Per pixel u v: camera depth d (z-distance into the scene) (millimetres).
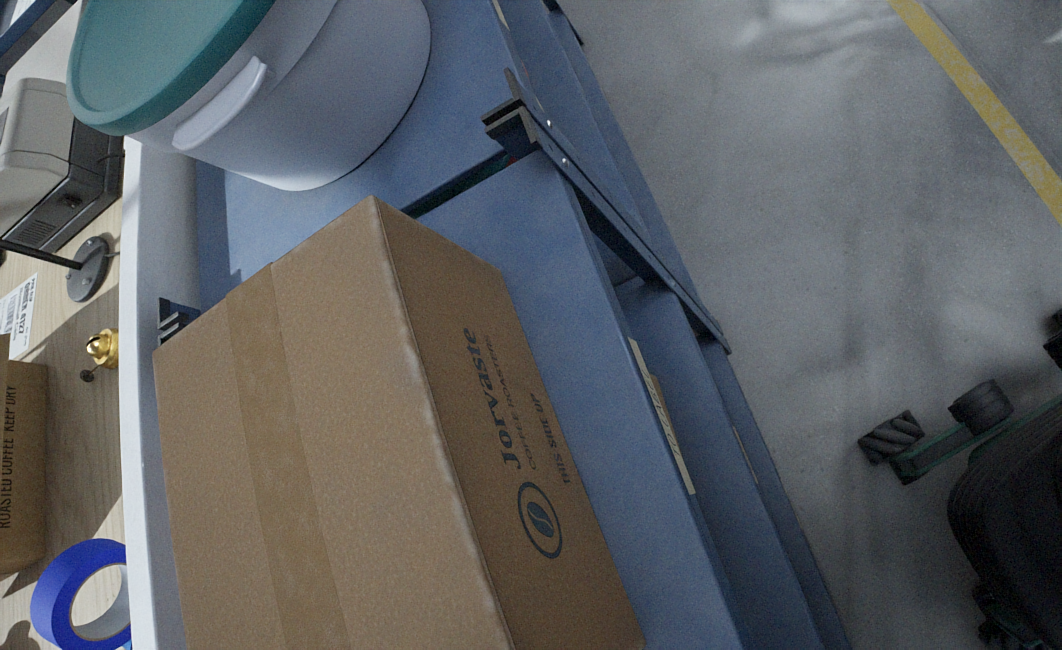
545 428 408
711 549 383
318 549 295
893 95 1346
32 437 774
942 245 1213
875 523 1113
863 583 1088
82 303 846
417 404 297
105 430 732
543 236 486
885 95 1354
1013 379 1085
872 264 1263
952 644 994
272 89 454
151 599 467
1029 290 1117
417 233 384
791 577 682
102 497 697
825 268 1301
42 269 939
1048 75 1212
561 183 495
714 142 1495
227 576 315
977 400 871
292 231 608
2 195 784
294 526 305
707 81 1553
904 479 1052
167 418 372
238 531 320
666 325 839
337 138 544
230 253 641
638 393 419
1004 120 1226
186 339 386
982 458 779
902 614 1043
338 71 495
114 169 892
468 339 370
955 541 1045
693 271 1420
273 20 420
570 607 308
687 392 800
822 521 1154
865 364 1211
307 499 307
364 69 517
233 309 373
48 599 516
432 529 274
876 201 1296
